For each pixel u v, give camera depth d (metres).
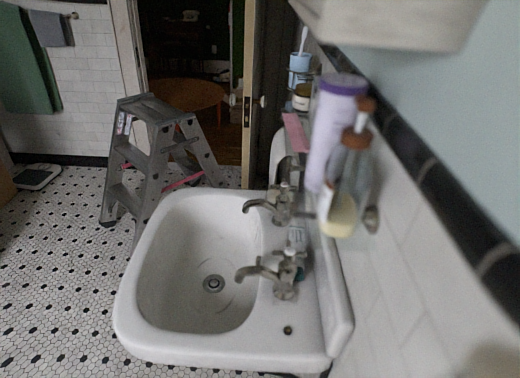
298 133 0.615
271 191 0.891
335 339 0.498
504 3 0.219
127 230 1.858
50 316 1.373
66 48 1.898
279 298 0.631
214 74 4.570
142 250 0.725
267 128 2.160
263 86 1.987
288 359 0.536
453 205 0.235
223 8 4.254
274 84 1.977
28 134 2.277
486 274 0.196
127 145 1.664
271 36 1.810
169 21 4.083
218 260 0.888
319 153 0.417
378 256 0.407
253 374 1.219
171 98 2.627
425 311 0.286
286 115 0.692
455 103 0.259
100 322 1.365
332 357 0.531
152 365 1.226
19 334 1.309
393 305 0.354
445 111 0.273
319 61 0.909
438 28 0.242
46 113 2.027
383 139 0.387
